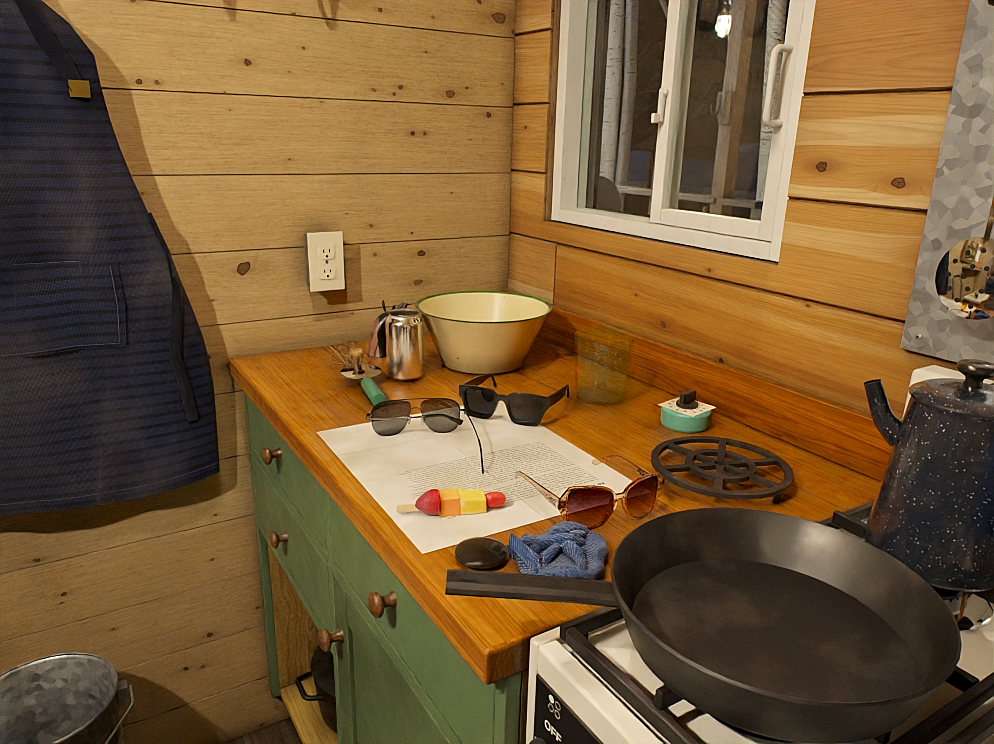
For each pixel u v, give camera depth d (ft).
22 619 4.434
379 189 4.873
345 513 3.008
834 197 3.227
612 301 4.612
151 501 4.648
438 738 2.676
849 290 3.233
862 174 3.103
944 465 2.152
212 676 5.217
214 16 4.089
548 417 3.796
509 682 2.158
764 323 3.646
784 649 1.905
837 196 3.214
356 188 4.789
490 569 2.461
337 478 3.077
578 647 2.028
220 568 5.021
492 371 4.408
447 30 4.819
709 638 1.940
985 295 2.536
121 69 3.928
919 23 2.827
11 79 3.467
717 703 1.649
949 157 2.762
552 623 2.198
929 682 1.701
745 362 3.782
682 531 2.284
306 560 3.975
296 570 4.209
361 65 4.588
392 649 2.971
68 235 3.786
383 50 4.634
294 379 4.272
